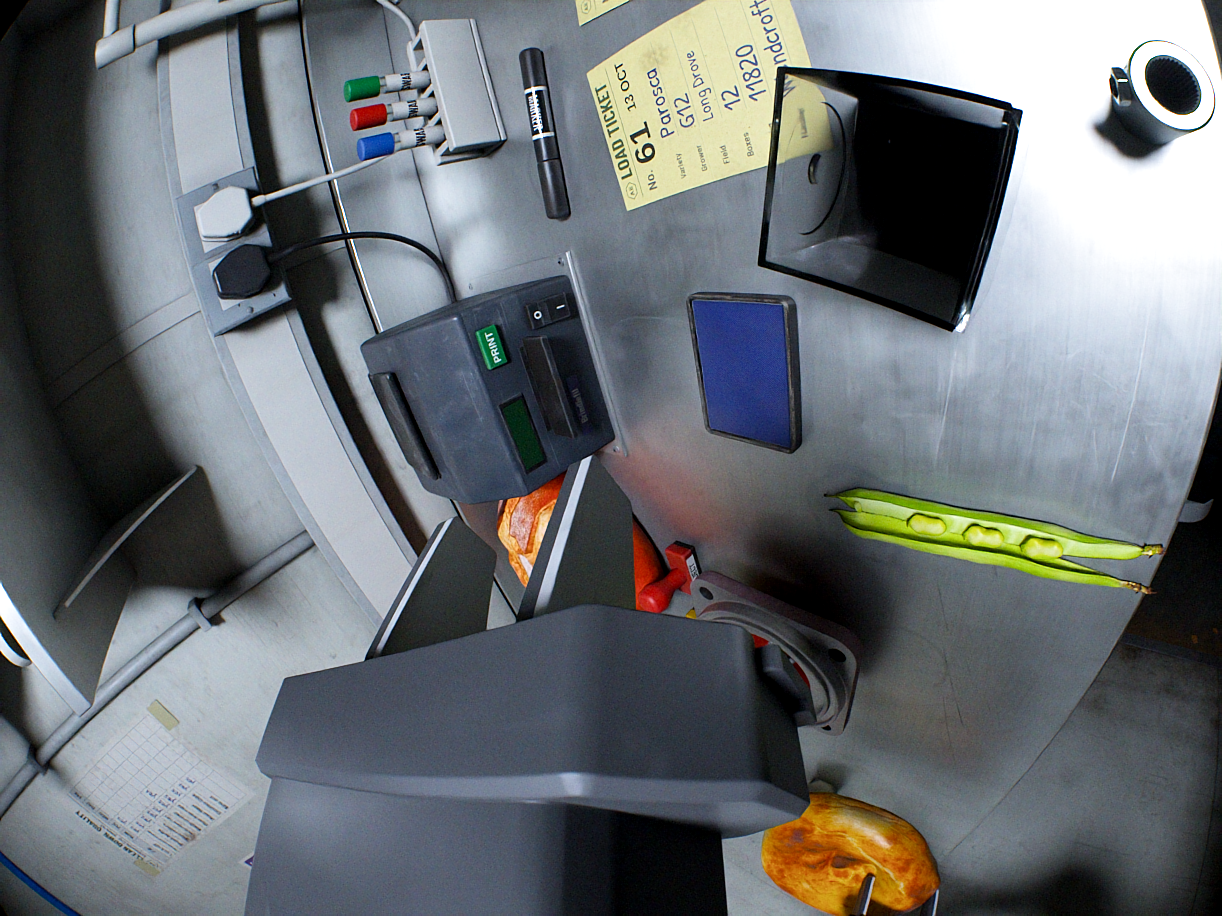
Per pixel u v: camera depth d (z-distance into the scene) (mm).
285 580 433
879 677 365
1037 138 126
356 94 226
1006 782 318
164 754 287
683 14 180
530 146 305
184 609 332
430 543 123
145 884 187
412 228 445
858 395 253
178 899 227
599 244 318
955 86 135
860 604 337
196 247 246
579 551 94
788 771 55
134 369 261
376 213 408
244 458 381
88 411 223
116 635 257
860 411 258
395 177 410
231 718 373
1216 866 308
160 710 293
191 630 328
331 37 282
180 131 203
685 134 227
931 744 363
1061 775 717
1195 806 463
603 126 256
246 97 260
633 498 470
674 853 51
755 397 290
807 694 72
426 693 57
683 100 214
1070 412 176
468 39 259
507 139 315
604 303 349
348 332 447
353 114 230
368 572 486
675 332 318
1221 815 396
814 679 333
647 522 476
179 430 316
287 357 375
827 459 291
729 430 320
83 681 125
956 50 124
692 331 293
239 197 252
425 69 261
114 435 253
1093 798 633
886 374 235
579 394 386
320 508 432
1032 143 129
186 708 324
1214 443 509
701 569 456
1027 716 272
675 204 261
